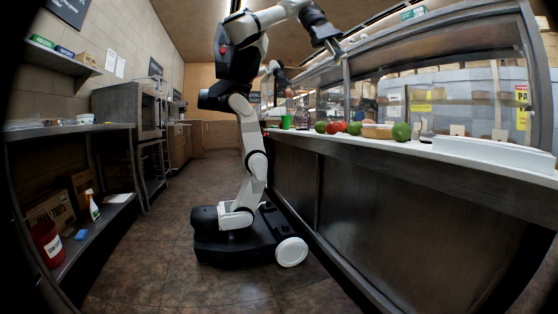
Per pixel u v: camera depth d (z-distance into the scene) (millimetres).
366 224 605
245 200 962
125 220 1052
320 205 942
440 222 328
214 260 789
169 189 1942
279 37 3925
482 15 198
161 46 2618
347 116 930
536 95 122
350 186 697
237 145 4382
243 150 964
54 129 243
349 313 547
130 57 1551
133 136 1180
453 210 297
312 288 726
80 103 744
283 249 846
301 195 1113
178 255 856
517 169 117
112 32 956
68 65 406
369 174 593
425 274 338
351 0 2230
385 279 483
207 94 785
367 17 2698
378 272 521
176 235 1060
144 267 654
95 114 937
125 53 1392
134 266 625
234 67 776
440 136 289
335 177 798
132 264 632
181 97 4912
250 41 483
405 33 492
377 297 470
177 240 1004
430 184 293
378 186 552
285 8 458
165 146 2456
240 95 829
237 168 3182
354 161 533
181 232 1111
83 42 556
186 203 1619
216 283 707
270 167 1780
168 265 743
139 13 1377
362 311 545
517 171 116
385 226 516
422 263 358
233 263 803
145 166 2226
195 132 3885
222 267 838
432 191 361
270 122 1766
